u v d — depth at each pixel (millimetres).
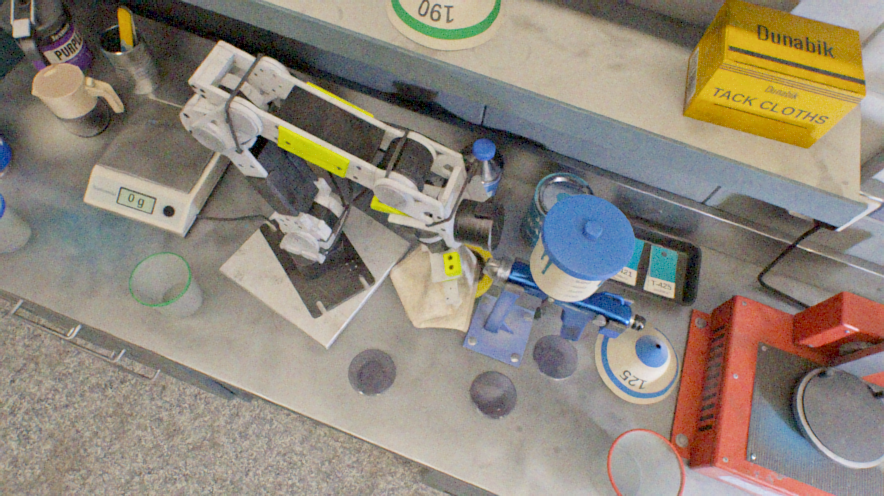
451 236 660
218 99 577
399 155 603
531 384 922
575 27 685
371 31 655
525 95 618
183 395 1726
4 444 1626
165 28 1096
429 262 1004
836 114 573
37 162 1039
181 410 1705
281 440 1689
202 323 926
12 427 1648
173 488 1608
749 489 845
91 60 1147
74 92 965
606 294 699
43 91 958
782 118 596
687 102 628
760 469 806
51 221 988
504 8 687
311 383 895
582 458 875
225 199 1034
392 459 1688
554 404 910
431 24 639
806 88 555
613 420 906
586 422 901
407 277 978
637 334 921
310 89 604
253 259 965
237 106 566
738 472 802
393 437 868
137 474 1617
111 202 982
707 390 908
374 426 873
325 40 660
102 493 1588
